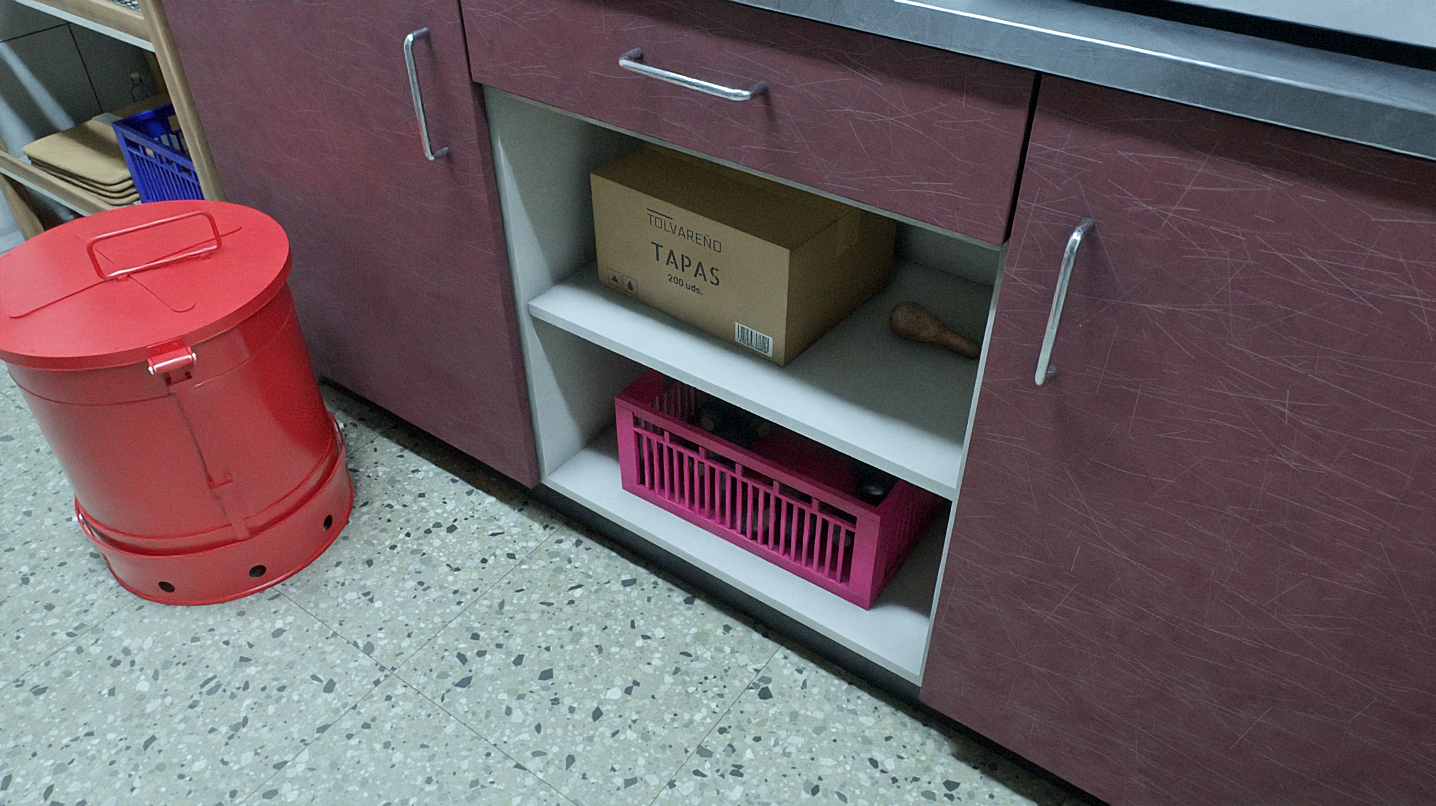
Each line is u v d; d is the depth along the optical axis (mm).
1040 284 847
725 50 912
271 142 1444
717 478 1357
